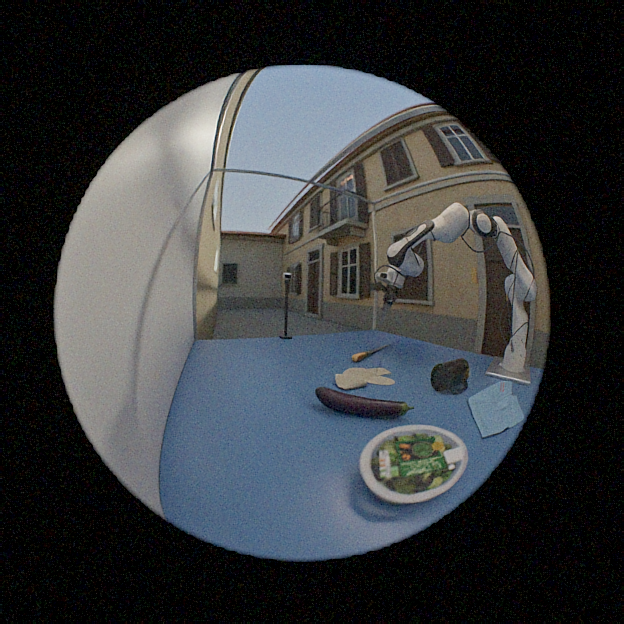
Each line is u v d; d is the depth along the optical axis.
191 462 0.195
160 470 0.143
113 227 0.111
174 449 0.209
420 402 0.393
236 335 4.476
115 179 0.068
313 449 0.275
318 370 0.656
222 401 0.413
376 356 0.803
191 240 0.736
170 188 0.282
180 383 0.462
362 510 0.127
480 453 0.129
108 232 0.103
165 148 0.156
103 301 0.117
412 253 0.668
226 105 0.322
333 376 0.604
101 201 0.062
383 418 0.355
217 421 0.329
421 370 0.603
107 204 0.078
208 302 3.250
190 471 0.173
